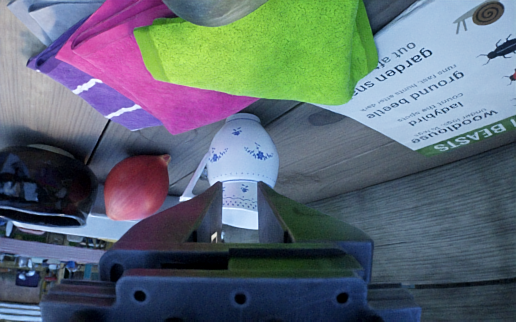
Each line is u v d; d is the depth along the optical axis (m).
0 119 0.290
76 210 0.329
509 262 0.273
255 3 0.105
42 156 0.308
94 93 0.218
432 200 0.361
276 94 0.185
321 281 0.058
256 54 0.157
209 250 0.071
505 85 0.201
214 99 0.211
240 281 0.059
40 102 0.260
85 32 0.158
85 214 0.353
